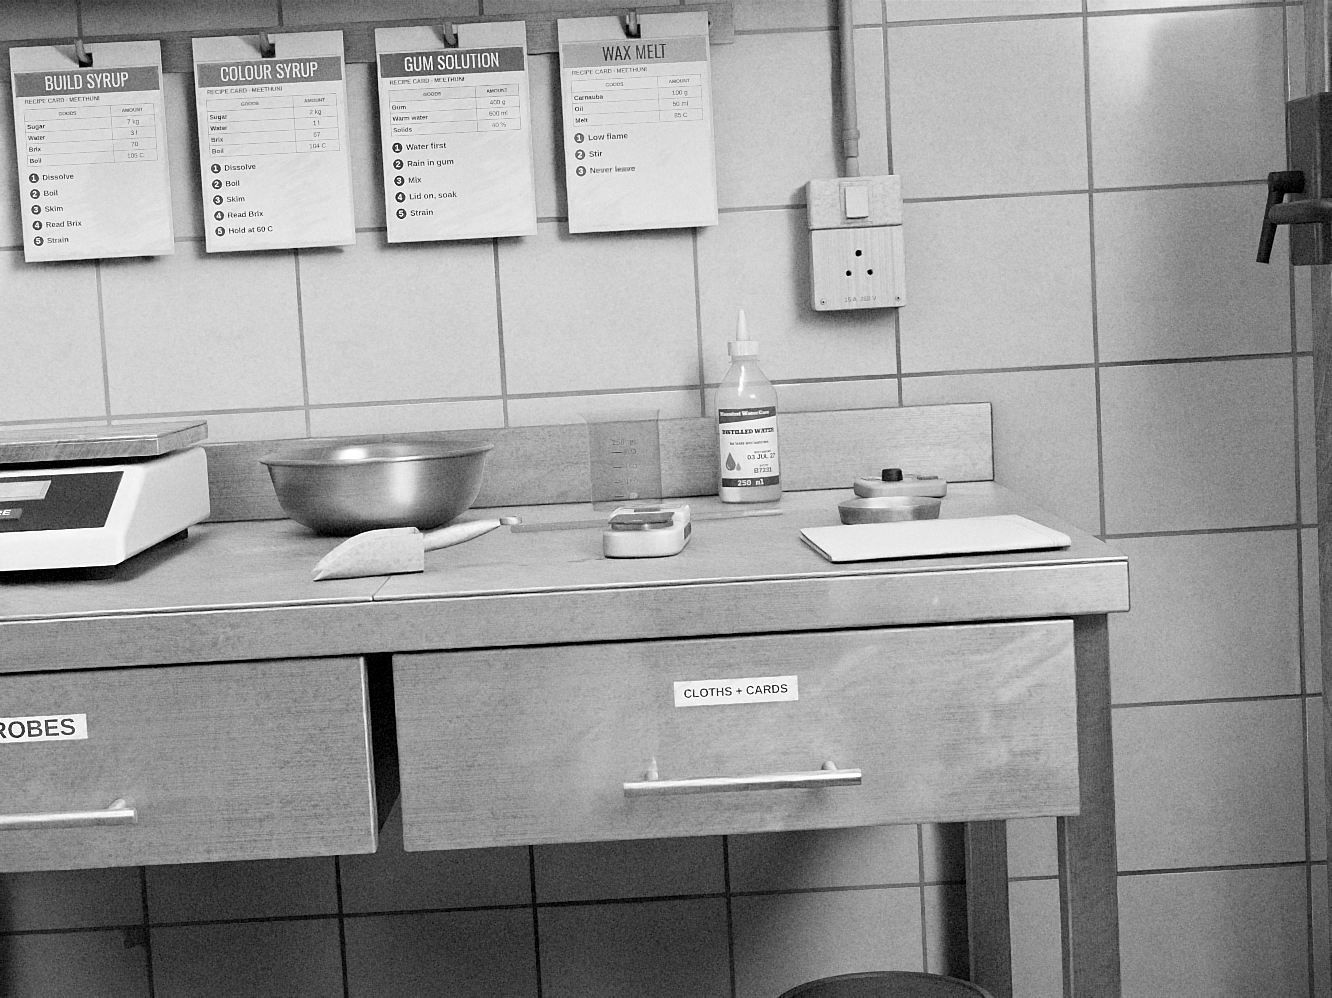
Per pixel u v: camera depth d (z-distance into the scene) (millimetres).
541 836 1650
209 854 1649
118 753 1642
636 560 1756
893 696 1643
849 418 2256
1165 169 2252
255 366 2263
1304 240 2146
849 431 2257
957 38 2239
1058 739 1646
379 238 2252
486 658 1638
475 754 1644
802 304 2261
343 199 2222
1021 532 1728
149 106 2213
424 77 2213
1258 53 2243
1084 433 2275
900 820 1651
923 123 2246
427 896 2312
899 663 1641
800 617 1631
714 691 1641
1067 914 1687
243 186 2220
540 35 2231
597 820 1649
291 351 2262
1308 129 2114
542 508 2227
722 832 1651
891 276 2215
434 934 2316
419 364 2264
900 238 2211
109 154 2217
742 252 2256
